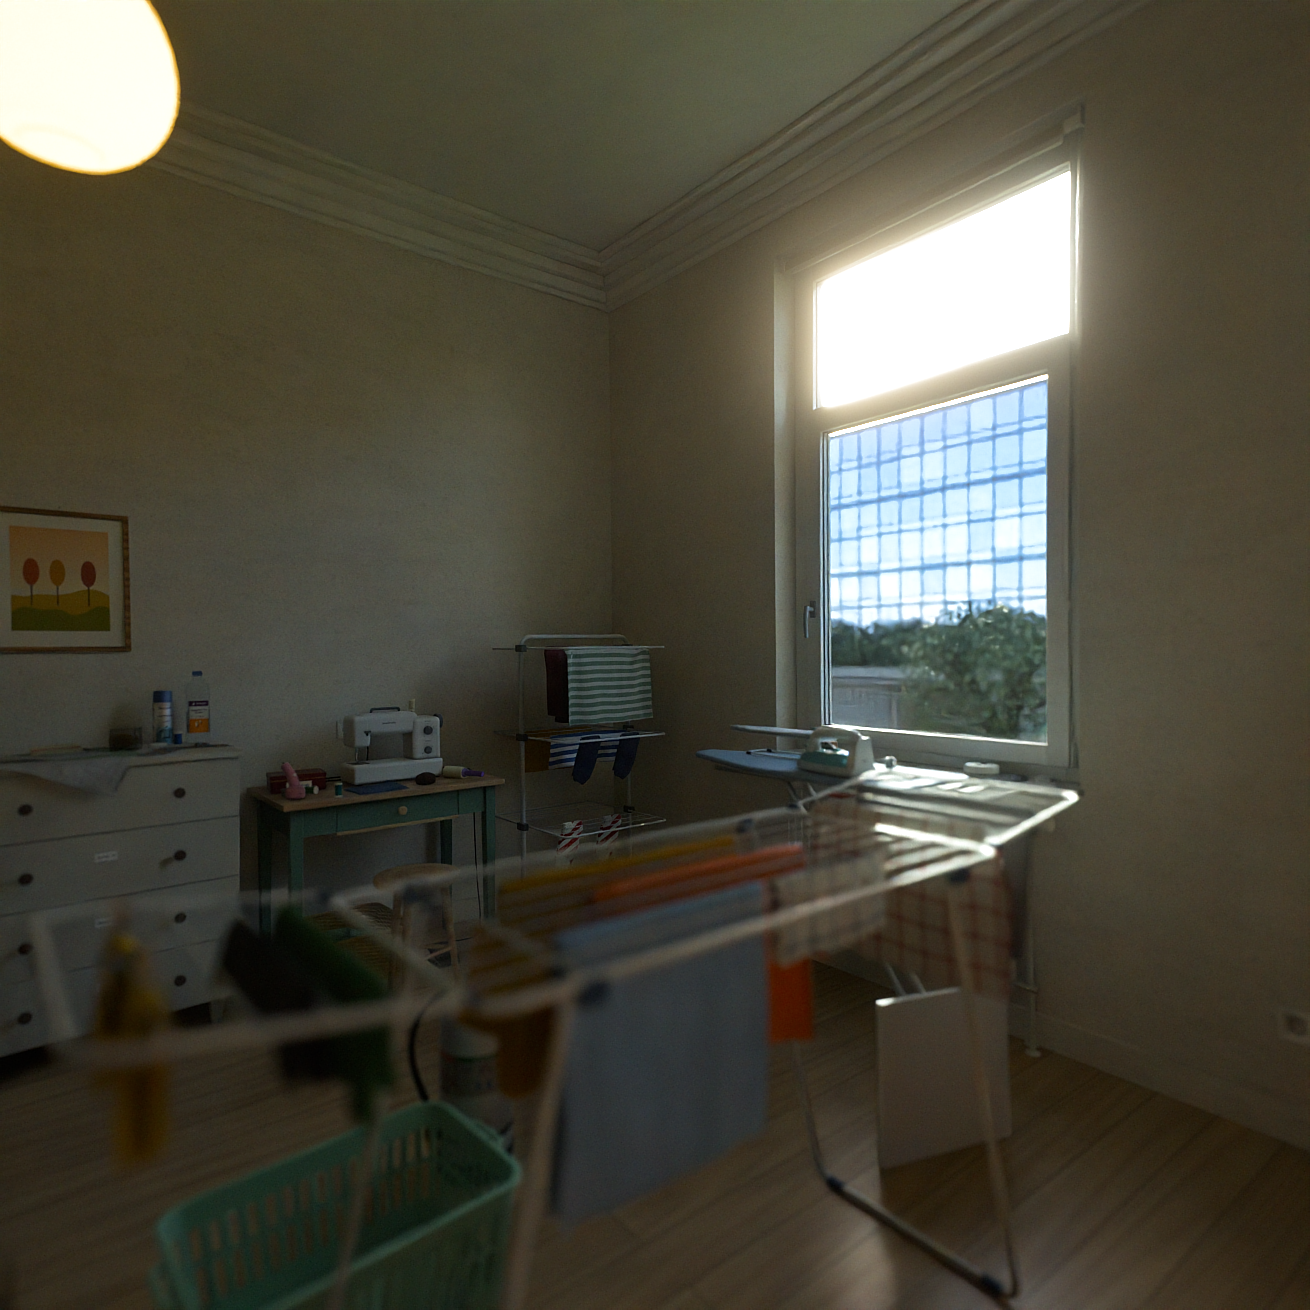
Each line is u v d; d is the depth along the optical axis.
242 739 3.378
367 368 3.690
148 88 1.686
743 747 3.749
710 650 3.910
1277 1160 2.146
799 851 1.616
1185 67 2.379
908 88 2.957
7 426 2.927
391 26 2.745
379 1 2.645
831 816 1.995
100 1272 1.802
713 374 3.868
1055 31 2.607
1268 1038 2.254
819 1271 1.755
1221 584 2.310
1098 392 2.550
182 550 3.246
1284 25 2.212
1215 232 2.320
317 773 3.277
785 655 3.624
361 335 3.674
